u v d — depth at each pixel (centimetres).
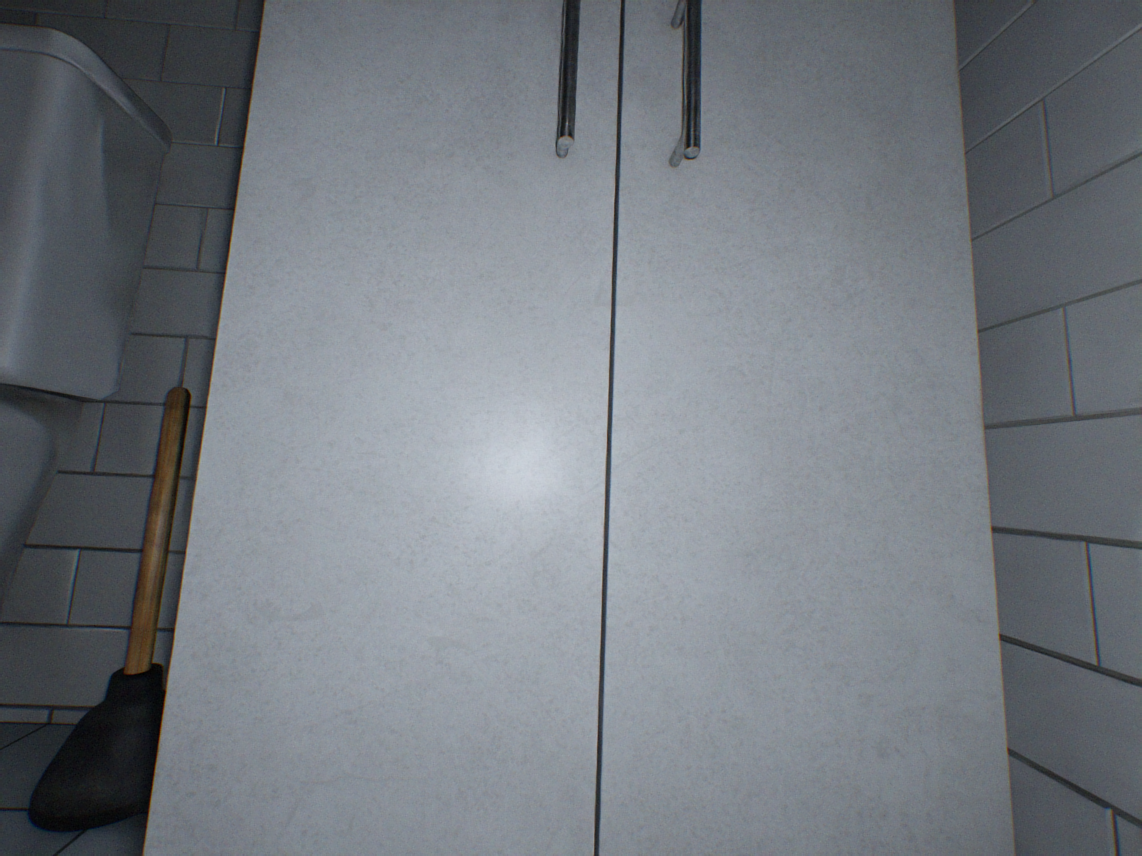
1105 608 36.2
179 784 30.5
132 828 43.3
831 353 36.4
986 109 48.0
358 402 34.2
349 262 35.5
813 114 39.0
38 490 55.3
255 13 73.1
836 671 33.4
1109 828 35.3
